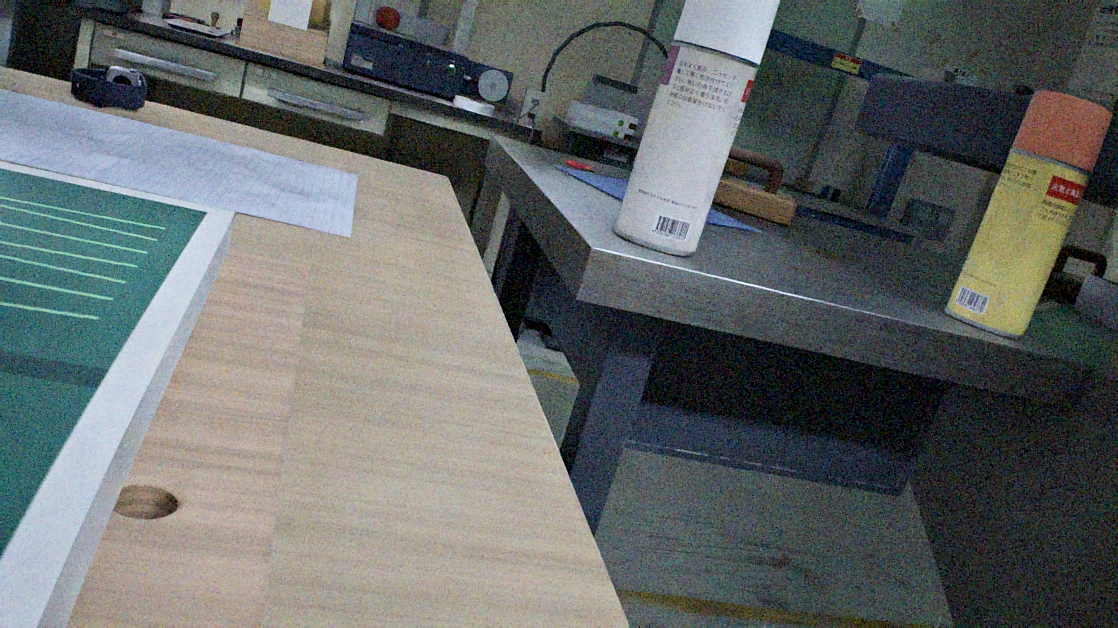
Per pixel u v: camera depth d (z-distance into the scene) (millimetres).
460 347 323
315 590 171
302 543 184
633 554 1915
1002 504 880
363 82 2742
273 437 199
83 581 137
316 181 525
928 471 994
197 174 459
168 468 175
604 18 3417
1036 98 687
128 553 147
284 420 208
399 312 341
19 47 3041
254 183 476
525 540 209
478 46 3356
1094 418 685
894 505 2615
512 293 1080
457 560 194
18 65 3059
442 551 195
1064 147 665
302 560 178
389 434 241
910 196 3934
